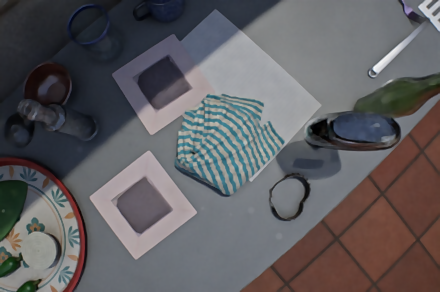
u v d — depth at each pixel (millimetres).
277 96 617
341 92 620
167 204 590
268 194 597
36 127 607
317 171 602
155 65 614
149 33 630
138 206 582
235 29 632
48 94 603
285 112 614
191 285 576
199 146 546
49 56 695
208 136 560
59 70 585
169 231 585
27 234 579
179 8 600
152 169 597
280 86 620
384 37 635
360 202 1345
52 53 695
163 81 609
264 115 613
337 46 631
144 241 582
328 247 1322
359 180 601
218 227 589
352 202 1345
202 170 548
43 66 572
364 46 632
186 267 580
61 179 596
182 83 609
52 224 582
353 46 631
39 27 593
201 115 574
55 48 688
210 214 592
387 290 1300
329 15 639
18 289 546
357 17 639
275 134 602
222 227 589
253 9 638
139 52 626
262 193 597
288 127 611
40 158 600
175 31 631
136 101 611
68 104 613
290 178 600
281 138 598
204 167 545
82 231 564
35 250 540
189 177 599
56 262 574
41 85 596
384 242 1325
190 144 567
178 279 577
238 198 595
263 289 1301
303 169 602
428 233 1330
